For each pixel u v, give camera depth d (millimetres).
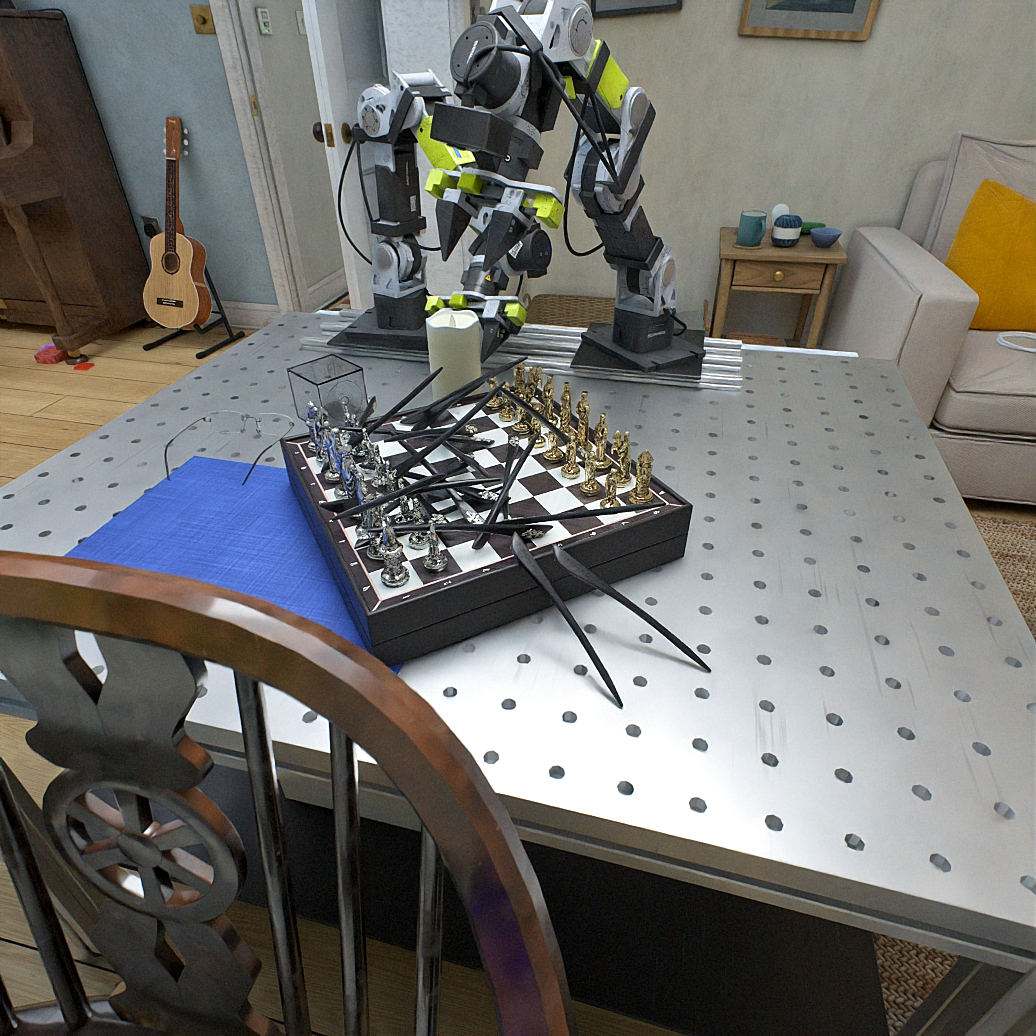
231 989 371
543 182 2657
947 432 1877
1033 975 465
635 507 562
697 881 510
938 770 505
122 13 2696
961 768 506
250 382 1092
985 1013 510
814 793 490
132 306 3227
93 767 316
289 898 323
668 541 684
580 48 699
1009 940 435
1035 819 474
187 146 2930
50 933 378
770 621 633
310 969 1041
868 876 442
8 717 1436
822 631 630
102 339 3243
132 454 904
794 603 652
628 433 678
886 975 1023
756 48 2268
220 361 1164
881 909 452
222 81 2744
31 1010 419
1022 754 516
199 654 252
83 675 296
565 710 551
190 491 825
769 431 936
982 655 597
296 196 3279
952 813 477
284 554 721
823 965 830
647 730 535
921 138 2298
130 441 933
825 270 2239
